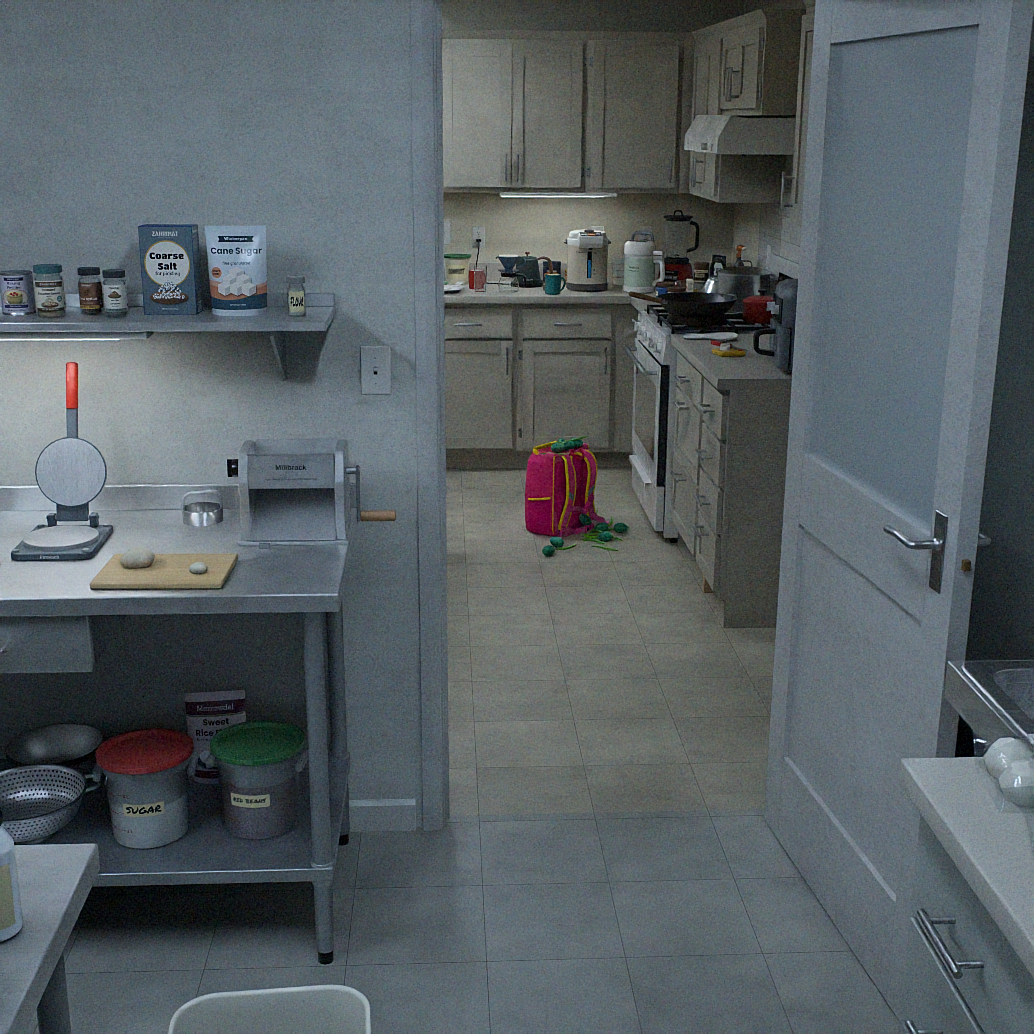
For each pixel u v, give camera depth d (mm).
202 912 3125
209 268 2951
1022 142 2961
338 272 3094
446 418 6912
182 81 2959
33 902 1608
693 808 3611
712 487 4863
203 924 3079
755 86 5365
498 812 3583
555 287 6782
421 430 3194
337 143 3014
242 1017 2046
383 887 3231
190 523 3085
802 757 3283
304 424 3188
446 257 7101
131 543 2955
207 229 2932
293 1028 2061
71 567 2796
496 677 4446
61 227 3031
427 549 3277
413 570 3305
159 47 2937
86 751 3282
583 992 2849
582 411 6943
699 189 6558
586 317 6800
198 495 3204
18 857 1705
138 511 3193
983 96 2272
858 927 2945
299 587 2687
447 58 6686
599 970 2923
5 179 2995
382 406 3187
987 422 2370
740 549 4806
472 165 6845
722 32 6079
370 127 3009
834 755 3079
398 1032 2720
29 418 3146
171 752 2952
